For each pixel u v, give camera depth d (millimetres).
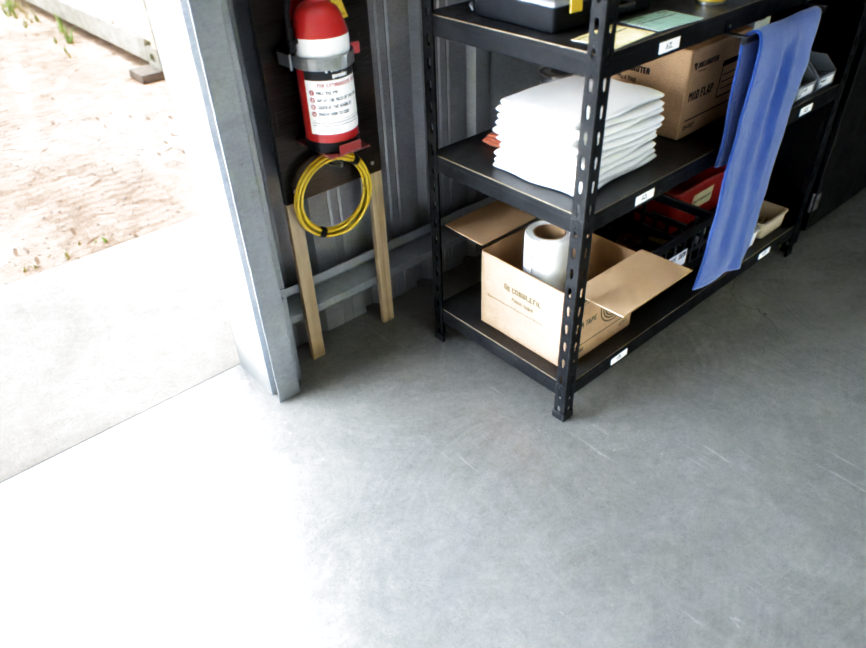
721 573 1453
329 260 2037
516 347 1877
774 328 2101
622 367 1981
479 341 1955
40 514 1632
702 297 2083
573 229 1497
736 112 1648
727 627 1360
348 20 1638
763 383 1910
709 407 1842
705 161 1715
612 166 1563
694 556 1487
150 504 1644
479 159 1720
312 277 1907
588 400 1878
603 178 1555
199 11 1319
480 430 1801
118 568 1509
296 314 1953
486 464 1709
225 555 1526
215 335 2162
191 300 2319
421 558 1504
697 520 1560
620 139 1537
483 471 1692
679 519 1563
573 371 1730
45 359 2093
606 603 1407
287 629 1385
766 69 1579
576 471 1683
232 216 1603
